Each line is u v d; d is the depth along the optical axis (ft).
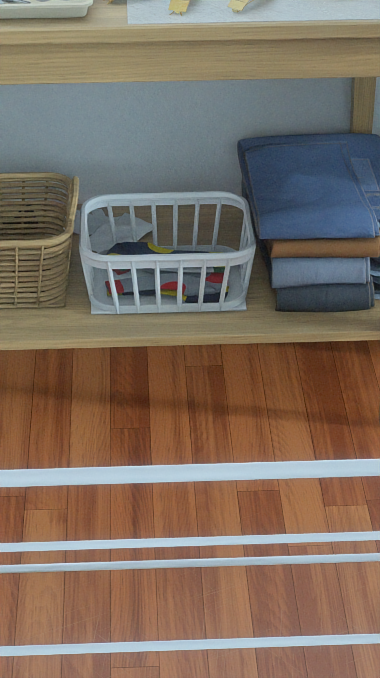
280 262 8.589
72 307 8.794
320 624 7.523
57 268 8.679
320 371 9.420
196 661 7.311
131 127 9.814
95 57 7.619
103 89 9.669
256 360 9.527
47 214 9.325
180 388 9.268
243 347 9.654
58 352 9.612
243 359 9.537
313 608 7.621
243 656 7.338
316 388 9.263
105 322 8.654
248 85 9.698
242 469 3.549
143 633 7.474
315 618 7.560
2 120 9.749
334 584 7.770
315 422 8.964
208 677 7.222
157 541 3.344
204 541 3.346
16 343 8.499
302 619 7.554
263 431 8.890
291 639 3.083
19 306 8.772
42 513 8.261
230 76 7.704
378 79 9.716
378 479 8.503
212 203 9.183
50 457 8.685
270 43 7.621
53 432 8.889
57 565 3.778
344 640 3.084
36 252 8.543
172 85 9.675
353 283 8.680
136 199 9.132
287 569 7.869
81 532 8.125
